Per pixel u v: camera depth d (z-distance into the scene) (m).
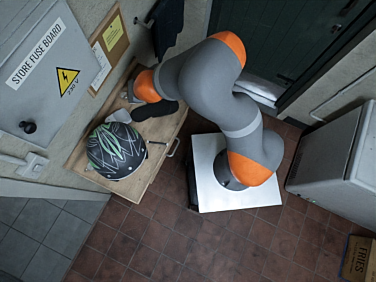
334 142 1.568
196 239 1.915
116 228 1.910
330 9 1.284
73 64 0.654
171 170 2.070
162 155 1.159
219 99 0.550
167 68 0.681
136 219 1.937
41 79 0.571
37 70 0.548
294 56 1.688
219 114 0.583
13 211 1.910
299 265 1.896
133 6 1.044
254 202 1.165
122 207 1.959
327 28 1.389
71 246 1.856
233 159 0.776
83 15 0.783
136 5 1.064
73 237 1.875
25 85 0.535
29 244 1.845
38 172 0.869
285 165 2.133
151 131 1.193
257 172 0.768
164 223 1.939
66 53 0.611
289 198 2.047
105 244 1.873
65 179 1.158
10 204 1.924
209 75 0.515
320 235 1.970
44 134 0.670
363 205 1.497
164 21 1.238
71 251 1.845
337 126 1.626
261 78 2.074
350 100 1.620
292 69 1.811
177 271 1.838
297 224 1.987
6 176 0.778
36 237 1.863
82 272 1.808
